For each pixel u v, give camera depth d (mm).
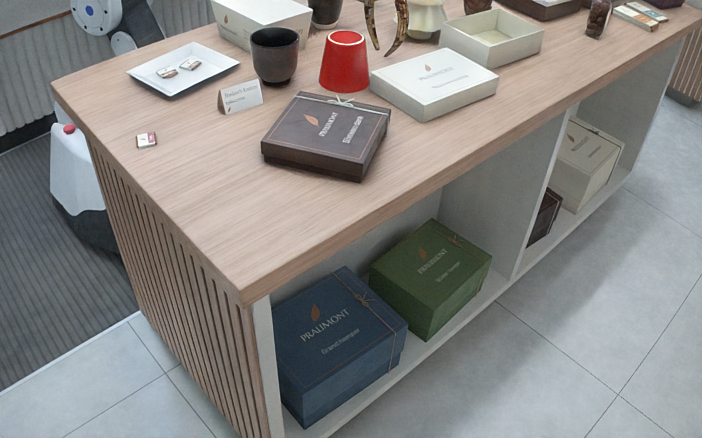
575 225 1838
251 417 1094
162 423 1381
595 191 1910
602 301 1750
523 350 1604
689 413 1453
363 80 1020
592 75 1150
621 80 1910
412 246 1509
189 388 1462
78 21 1391
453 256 1491
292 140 837
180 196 797
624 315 1711
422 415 1444
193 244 735
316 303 1318
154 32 1486
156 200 789
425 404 1468
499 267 1630
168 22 2356
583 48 1251
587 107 2076
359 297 1337
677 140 2496
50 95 2151
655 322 1694
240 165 854
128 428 1362
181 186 813
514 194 1459
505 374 1544
